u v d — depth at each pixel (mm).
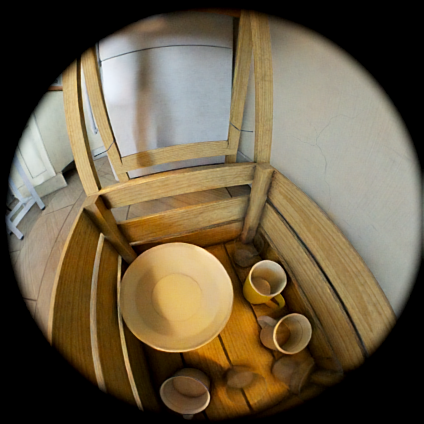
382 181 136
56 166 616
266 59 200
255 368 180
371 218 173
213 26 239
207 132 638
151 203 582
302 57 170
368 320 81
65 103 131
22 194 488
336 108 178
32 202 437
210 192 638
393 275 112
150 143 591
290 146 371
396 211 115
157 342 161
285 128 363
